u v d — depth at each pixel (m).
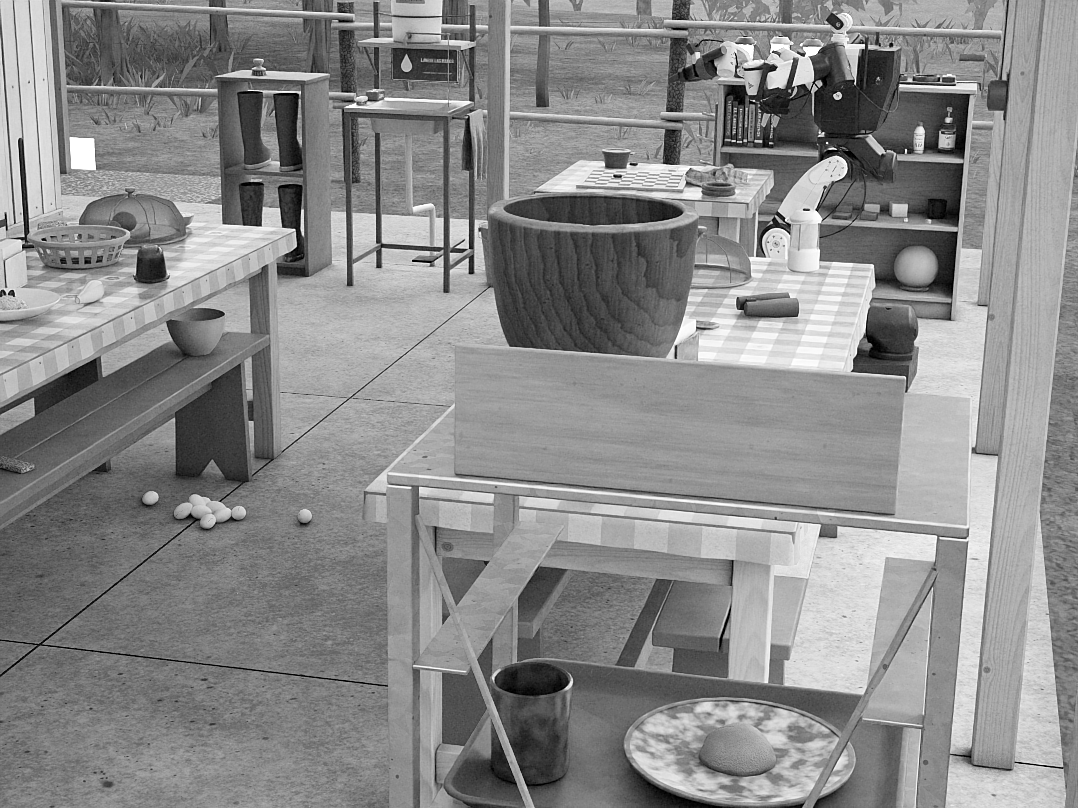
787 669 4.340
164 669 4.286
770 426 1.472
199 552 5.035
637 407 1.495
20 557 4.979
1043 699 4.204
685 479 1.503
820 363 4.219
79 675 4.247
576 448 1.518
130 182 11.173
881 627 1.703
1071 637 4.557
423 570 3.377
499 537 1.958
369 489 3.291
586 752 1.804
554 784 1.739
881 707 1.536
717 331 4.509
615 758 1.793
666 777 1.728
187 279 5.000
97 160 12.219
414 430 6.193
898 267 7.990
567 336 1.649
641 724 1.827
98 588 4.769
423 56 8.476
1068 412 6.535
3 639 4.442
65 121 11.377
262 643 4.440
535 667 1.779
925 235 8.153
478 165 8.298
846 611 4.696
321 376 6.853
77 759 3.843
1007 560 3.732
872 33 10.223
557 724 1.723
